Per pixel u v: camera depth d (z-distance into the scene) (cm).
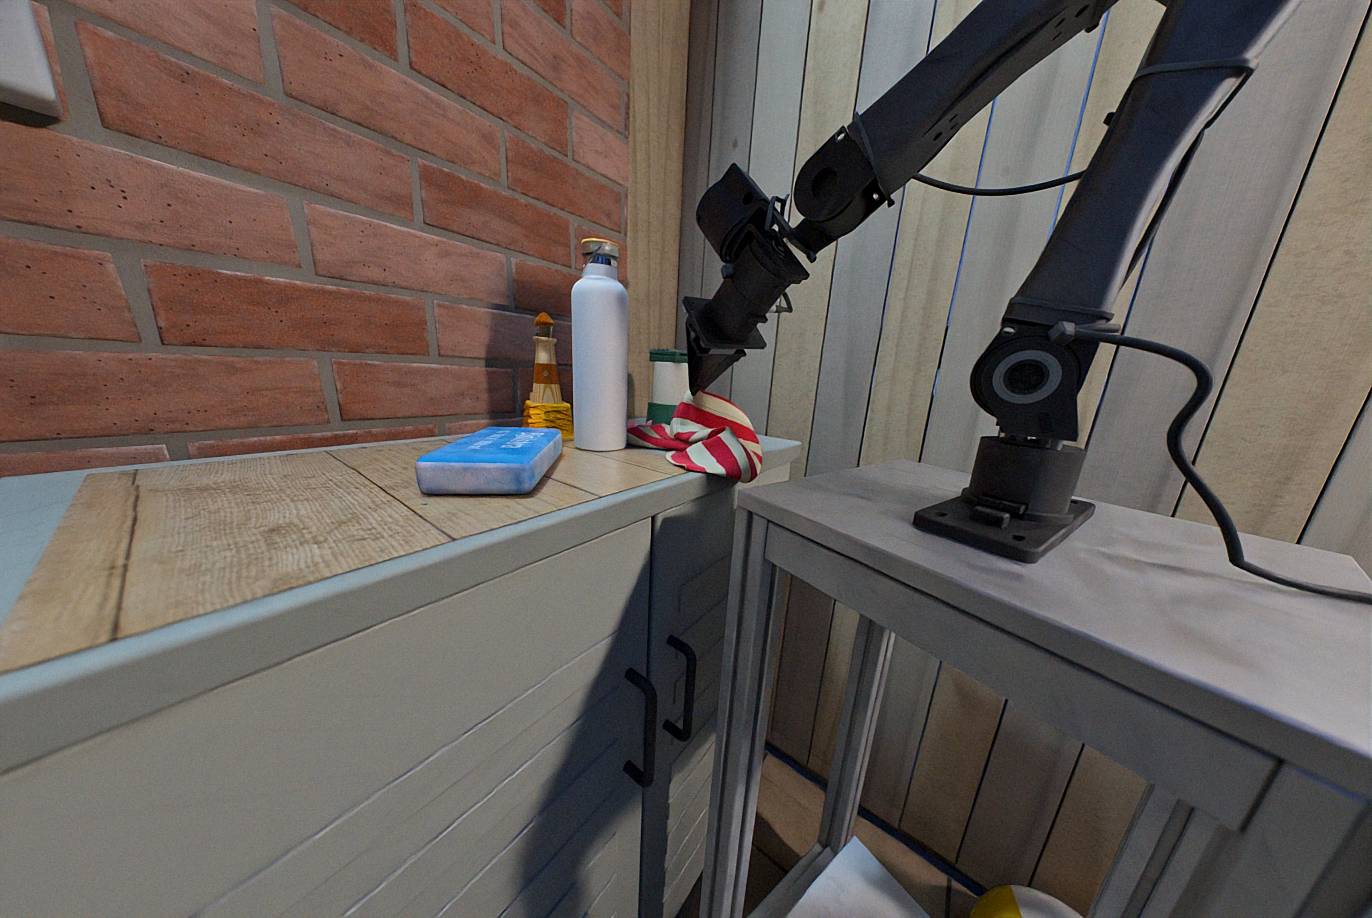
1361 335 40.6
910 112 29.2
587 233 70.0
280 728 18.9
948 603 22.3
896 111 29.7
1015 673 19.7
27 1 26.8
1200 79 21.4
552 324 54.0
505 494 32.2
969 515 29.2
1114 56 47.4
